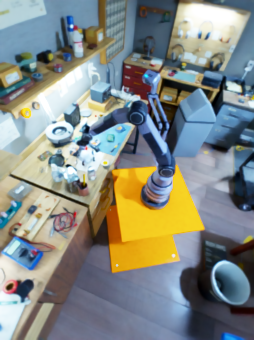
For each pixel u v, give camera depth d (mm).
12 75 803
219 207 2067
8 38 893
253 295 1539
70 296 1426
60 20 1178
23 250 842
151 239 1757
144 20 2384
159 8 2236
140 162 2397
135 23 2443
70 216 1022
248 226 1948
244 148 2773
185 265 1646
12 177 1230
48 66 1070
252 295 1539
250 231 1913
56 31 1177
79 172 1223
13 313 732
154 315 1398
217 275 1570
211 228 1896
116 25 1817
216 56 2370
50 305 1035
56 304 1146
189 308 1445
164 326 1361
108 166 1278
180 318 1399
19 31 936
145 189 1151
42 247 822
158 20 2332
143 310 1411
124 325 1344
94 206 1269
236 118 2312
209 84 2326
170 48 2488
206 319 1409
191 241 1791
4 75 770
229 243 1811
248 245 1519
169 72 2517
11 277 815
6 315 725
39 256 851
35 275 828
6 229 945
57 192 1118
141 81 2569
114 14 1706
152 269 1602
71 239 965
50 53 1079
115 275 1548
